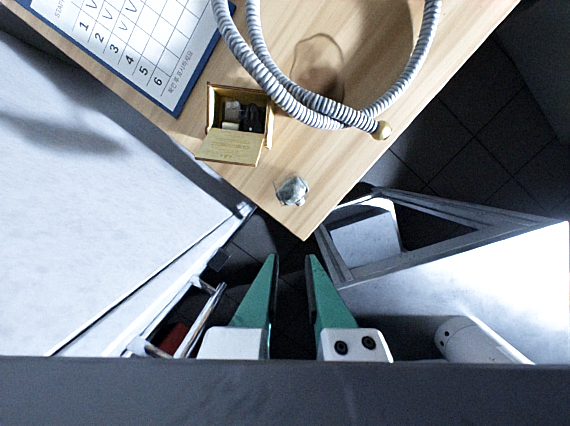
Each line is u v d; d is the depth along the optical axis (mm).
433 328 372
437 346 374
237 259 1144
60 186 147
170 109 278
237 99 263
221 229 267
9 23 297
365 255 854
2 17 288
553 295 350
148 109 282
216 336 55
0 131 150
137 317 114
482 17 249
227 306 1223
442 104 930
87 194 158
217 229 260
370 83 269
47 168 152
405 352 386
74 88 305
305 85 270
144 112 283
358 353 51
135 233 159
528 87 907
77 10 252
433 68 263
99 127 259
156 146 343
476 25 251
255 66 207
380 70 265
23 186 128
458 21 250
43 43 340
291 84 241
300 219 317
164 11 250
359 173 298
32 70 260
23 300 87
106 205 162
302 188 149
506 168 995
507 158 983
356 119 245
